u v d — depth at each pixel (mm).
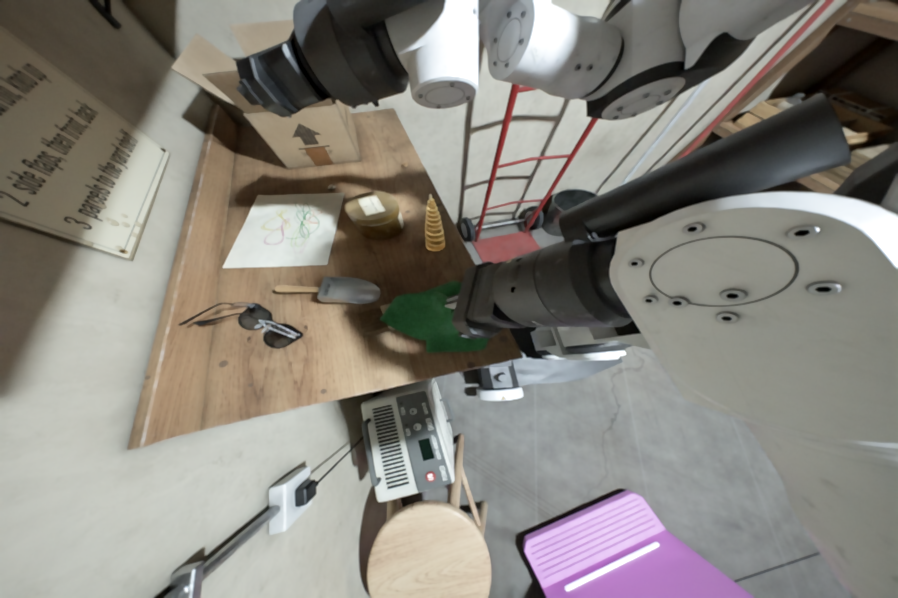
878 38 918
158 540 267
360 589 558
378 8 165
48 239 265
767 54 886
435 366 365
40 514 204
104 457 249
